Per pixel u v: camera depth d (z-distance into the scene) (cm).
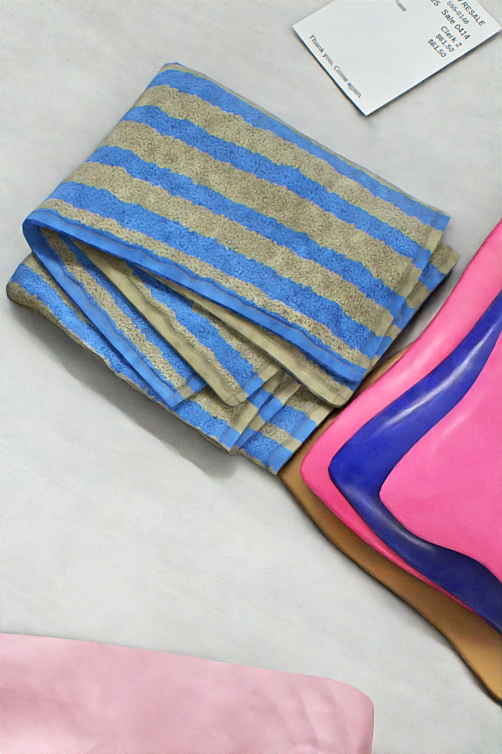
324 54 97.1
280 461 89.8
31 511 90.5
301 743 81.4
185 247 90.8
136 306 90.8
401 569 88.7
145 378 90.0
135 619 89.0
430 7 97.9
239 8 98.0
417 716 87.7
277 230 91.0
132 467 91.1
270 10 98.0
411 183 95.2
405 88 96.4
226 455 91.3
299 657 88.5
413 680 88.2
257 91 96.7
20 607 89.2
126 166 91.5
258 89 96.7
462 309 89.8
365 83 96.6
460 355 88.0
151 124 91.9
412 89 96.7
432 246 91.7
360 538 89.2
